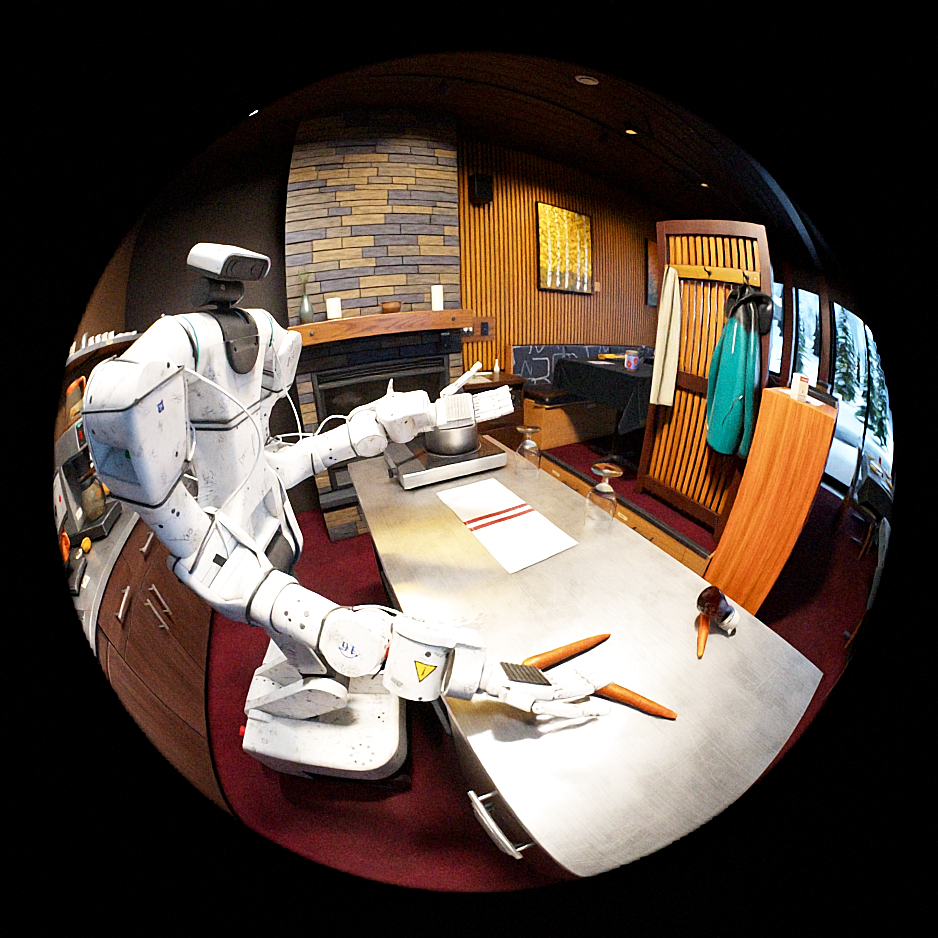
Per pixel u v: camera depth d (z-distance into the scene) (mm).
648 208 2785
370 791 790
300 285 1570
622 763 306
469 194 2025
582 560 719
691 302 1367
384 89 888
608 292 3026
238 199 1346
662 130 1085
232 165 1123
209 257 291
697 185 1844
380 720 928
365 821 654
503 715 406
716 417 1296
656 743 321
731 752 250
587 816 237
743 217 1679
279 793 667
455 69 721
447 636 361
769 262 844
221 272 311
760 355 1058
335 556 2078
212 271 304
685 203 2428
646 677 433
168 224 1083
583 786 285
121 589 629
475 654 361
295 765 645
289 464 683
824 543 1713
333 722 894
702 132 791
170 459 269
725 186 1566
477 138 1782
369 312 1836
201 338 308
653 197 2561
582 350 3092
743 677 372
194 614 1179
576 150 1856
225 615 378
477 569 710
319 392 1870
